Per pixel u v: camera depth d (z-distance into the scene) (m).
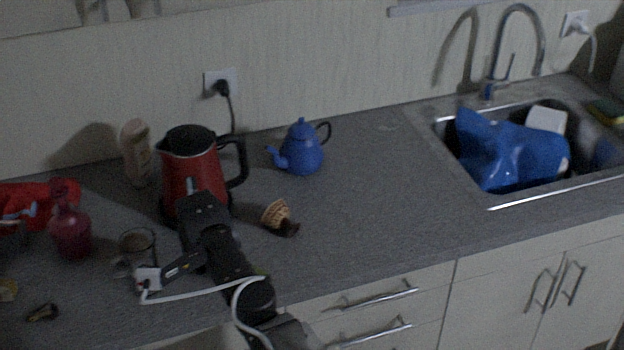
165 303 1.424
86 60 1.605
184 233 1.094
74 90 1.641
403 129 1.942
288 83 1.857
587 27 2.141
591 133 1.986
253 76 1.802
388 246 1.574
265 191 1.713
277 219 1.566
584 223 1.710
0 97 1.584
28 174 1.738
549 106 2.109
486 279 1.781
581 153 2.038
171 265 1.037
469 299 1.811
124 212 1.637
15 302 1.414
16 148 1.680
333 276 1.497
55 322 1.377
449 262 1.671
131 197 1.679
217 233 1.101
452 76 2.061
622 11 2.154
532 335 2.072
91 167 1.765
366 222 1.635
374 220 1.642
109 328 1.370
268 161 1.808
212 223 1.108
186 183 1.513
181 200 1.125
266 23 1.718
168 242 1.563
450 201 1.704
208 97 1.781
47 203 1.650
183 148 1.483
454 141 2.053
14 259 1.507
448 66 2.030
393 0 1.814
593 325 2.184
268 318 0.990
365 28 1.837
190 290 1.453
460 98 2.074
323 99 1.935
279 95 1.871
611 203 1.717
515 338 2.044
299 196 1.702
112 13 1.225
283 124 1.939
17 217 1.588
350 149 1.860
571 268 1.907
